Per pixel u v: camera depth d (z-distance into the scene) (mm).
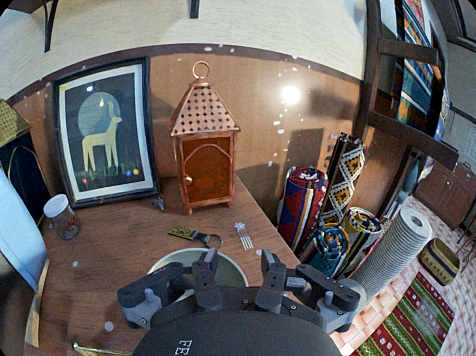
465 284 462
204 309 62
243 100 407
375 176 904
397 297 733
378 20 318
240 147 473
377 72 442
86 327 112
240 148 475
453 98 998
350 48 412
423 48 219
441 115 360
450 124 1197
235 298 82
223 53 329
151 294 77
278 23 319
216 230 294
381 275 305
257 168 531
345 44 399
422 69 409
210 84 242
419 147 362
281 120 475
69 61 192
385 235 320
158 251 244
